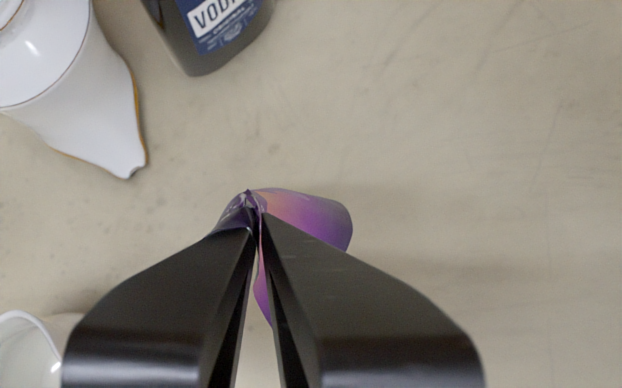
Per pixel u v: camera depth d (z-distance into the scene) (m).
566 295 0.265
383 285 0.090
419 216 0.284
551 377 0.262
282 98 0.310
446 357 0.070
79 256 0.329
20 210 0.342
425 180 0.286
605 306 0.261
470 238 0.277
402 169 0.289
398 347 0.072
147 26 0.336
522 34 0.284
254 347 0.296
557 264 0.267
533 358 0.265
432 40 0.294
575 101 0.275
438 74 0.291
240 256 0.110
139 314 0.082
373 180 0.292
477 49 0.288
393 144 0.292
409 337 0.073
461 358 0.070
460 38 0.291
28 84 0.256
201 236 0.311
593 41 0.277
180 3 0.257
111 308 0.084
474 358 0.070
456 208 0.280
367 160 0.294
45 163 0.342
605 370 0.258
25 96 0.258
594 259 0.265
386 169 0.291
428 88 0.291
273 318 0.126
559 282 0.266
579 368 0.260
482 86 0.285
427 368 0.070
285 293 0.101
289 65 0.311
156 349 0.074
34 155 0.345
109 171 0.321
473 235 0.277
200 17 0.270
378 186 0.291
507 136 0.280
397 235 0.285
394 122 0.293
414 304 0.082
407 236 0.284
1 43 0.247
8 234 0.342
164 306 0.085
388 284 0.090
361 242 0.289
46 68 0.254
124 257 0.321
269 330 0.295
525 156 0.277
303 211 0.171
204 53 0.297
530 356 0.265
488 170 0.279
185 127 0.322
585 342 0.261
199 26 0.276
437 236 0.281
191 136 0.321
